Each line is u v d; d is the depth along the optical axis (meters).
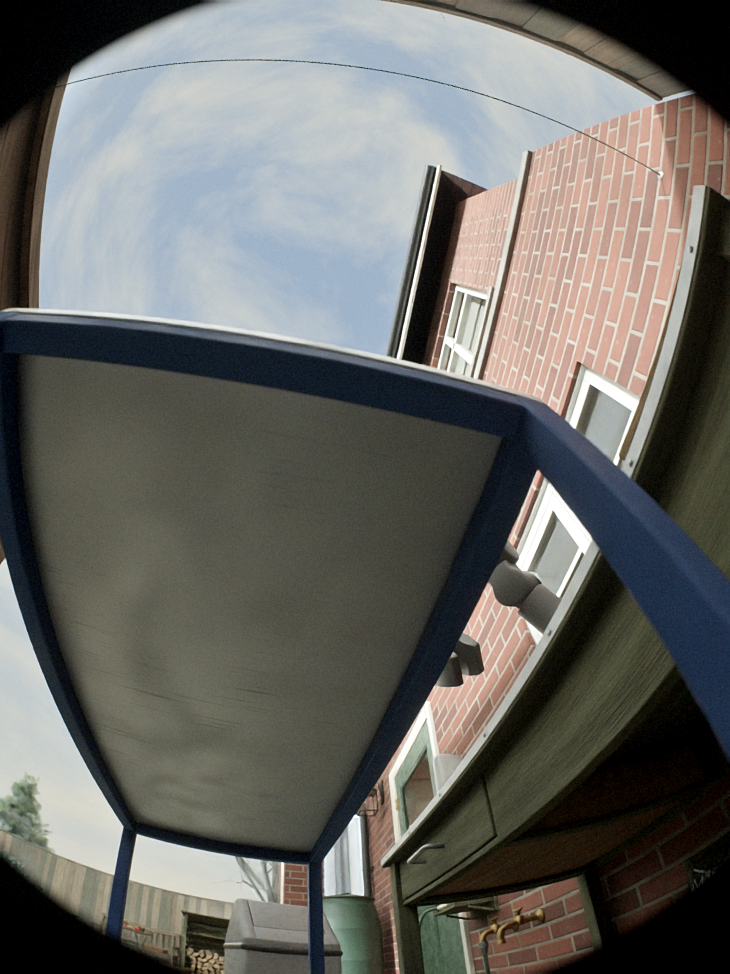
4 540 0.301
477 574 0.334
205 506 0.323
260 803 0.569
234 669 0.408
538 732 0.466
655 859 0.615
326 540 0.342
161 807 0.598
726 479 0.269
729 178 0.628
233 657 0.400
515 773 0.487
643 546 0.153
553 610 0.687
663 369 0.318
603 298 1.283
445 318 4.139
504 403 0.273
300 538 0.340
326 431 0.302
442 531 0.344
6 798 8.069
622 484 0.187
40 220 1.093
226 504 0.324
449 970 1.189
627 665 0.350
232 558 0.346
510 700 0.500
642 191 1.001
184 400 0.285
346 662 0.407
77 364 0.266
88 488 0.311
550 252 1.662
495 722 0.523
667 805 0.574
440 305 4.268
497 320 2.250
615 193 1.149
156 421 0.291
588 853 0.666
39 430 0.285
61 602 0.364
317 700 0.435
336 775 0.521
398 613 0.381
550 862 0.646
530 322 1.850
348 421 0.300
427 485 0.325
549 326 1.671
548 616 0.686
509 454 0.292
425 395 0.268
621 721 0.334
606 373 1.270
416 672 0.385
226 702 0.434
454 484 0.326
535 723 0.479
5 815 7.171
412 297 4.135
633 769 0.582
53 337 0.232
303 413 0.295
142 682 0.419
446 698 2.221
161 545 0.338
